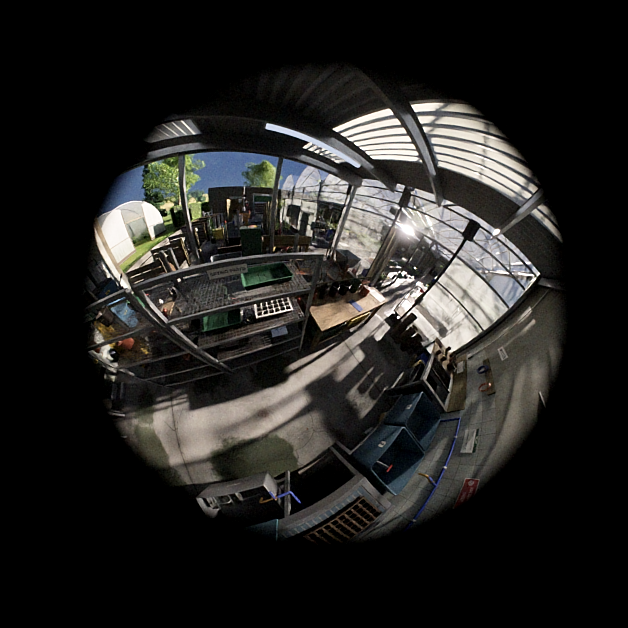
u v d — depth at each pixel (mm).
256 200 7370
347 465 446
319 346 1949
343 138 676
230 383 1092
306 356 1758
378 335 2470
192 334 866
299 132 497
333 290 1572
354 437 969
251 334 834
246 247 2319
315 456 719
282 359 1611
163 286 424
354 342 2187
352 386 1555
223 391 975
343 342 2129
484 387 427
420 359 1814
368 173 1684
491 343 703
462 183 436
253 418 894
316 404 1260
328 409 1237
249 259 453
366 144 713
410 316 2048
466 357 1099
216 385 982
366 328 2534
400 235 2046
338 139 679
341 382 1574
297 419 1053
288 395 1260
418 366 1461
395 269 3808
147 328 215
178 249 1774
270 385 1284
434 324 2267
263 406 1052
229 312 885
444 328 3095
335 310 1510
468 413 387
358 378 1672
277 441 773
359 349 2096
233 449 501
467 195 530
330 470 496
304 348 1849
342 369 1738
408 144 434
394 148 589
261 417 940
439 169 515
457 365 1158
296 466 574
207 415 653
